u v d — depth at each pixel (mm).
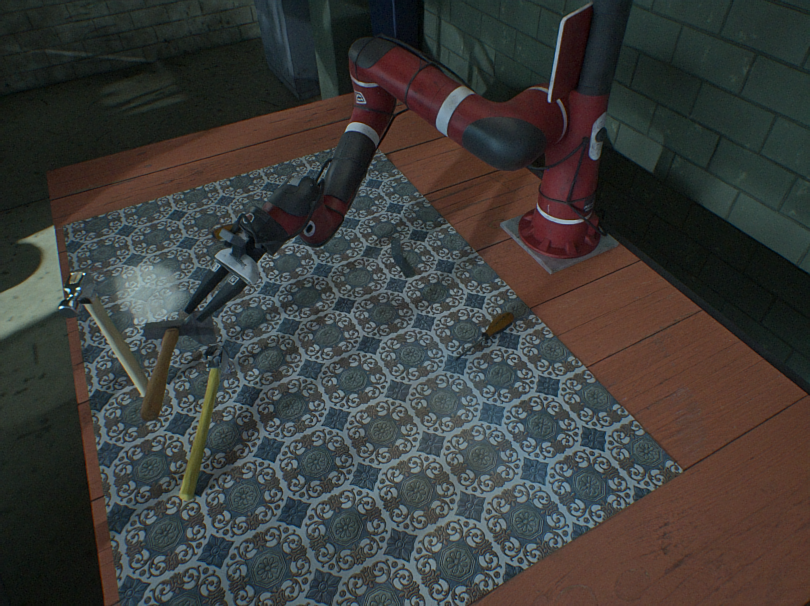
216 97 3823
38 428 2031
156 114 3673
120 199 1622
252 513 964
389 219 1527
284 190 1141
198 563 908
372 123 1379
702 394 1114
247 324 1269
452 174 1674
